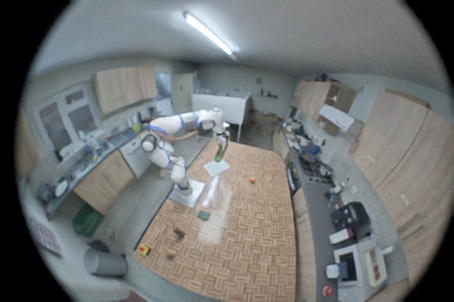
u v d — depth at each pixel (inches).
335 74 50.41
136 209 50.16
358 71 28.52
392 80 12.69
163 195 64.37
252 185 46.78
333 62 35.63
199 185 42.28
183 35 34.94
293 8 12.37
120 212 43.80
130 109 65.61
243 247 26.09
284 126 101.90
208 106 95.08
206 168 51.49
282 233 30.17
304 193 41.16
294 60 59.29
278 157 66.32
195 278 16.66
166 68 88.52
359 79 30.98
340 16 7.74
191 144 118.57
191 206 34.34
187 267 18.72
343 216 24.63
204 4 14.38
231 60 105.66
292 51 43.99
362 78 28.83
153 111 86.72
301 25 18.70
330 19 10.55
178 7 13.61
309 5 9.29
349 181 36.21
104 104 36.47
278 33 28.67
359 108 33.91
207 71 143.69
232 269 20.36
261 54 65.20
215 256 22.95
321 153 64.31
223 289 15.30
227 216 34.17
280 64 84.02
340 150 46.57
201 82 155.64
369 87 25.76
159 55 65.54
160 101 101.27
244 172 52.70
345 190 37.19
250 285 16.68
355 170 34.04
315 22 14.56
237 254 24.17
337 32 13.88
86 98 27.86
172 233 25.76
